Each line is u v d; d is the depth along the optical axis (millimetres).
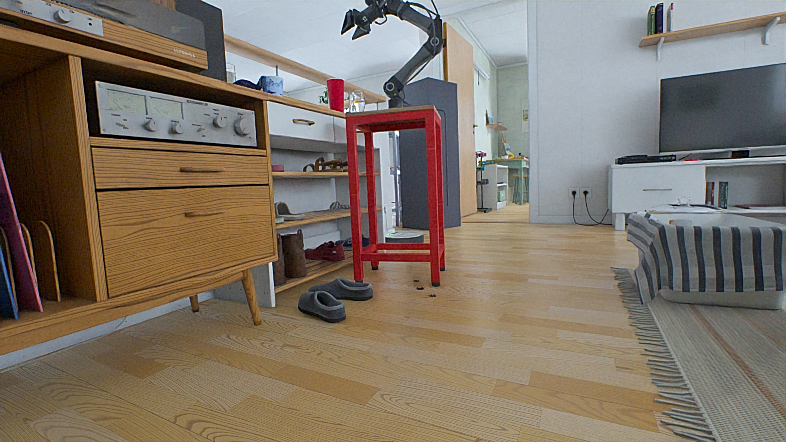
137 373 880
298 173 1462
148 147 824
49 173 778
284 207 1606
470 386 766
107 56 742
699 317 1047
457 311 1209
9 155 873
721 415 626
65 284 796
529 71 3261
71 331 739
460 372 824
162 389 804
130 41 788
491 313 1177
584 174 3153
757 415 620
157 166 840
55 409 740
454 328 1071
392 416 679
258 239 1110
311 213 1857
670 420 629
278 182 1817
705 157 2756
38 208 823
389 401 726
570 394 721
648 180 2591
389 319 1165
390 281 1614
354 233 1562
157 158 840
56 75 719
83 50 705
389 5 1548
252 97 1087
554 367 826
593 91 3057
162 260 852
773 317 1024
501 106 6678
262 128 1137
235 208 1035
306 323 1161
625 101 2959
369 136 1772
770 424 596
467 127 4270
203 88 966
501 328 1055
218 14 1165
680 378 745
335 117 1666
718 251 1089
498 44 5559
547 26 3167
